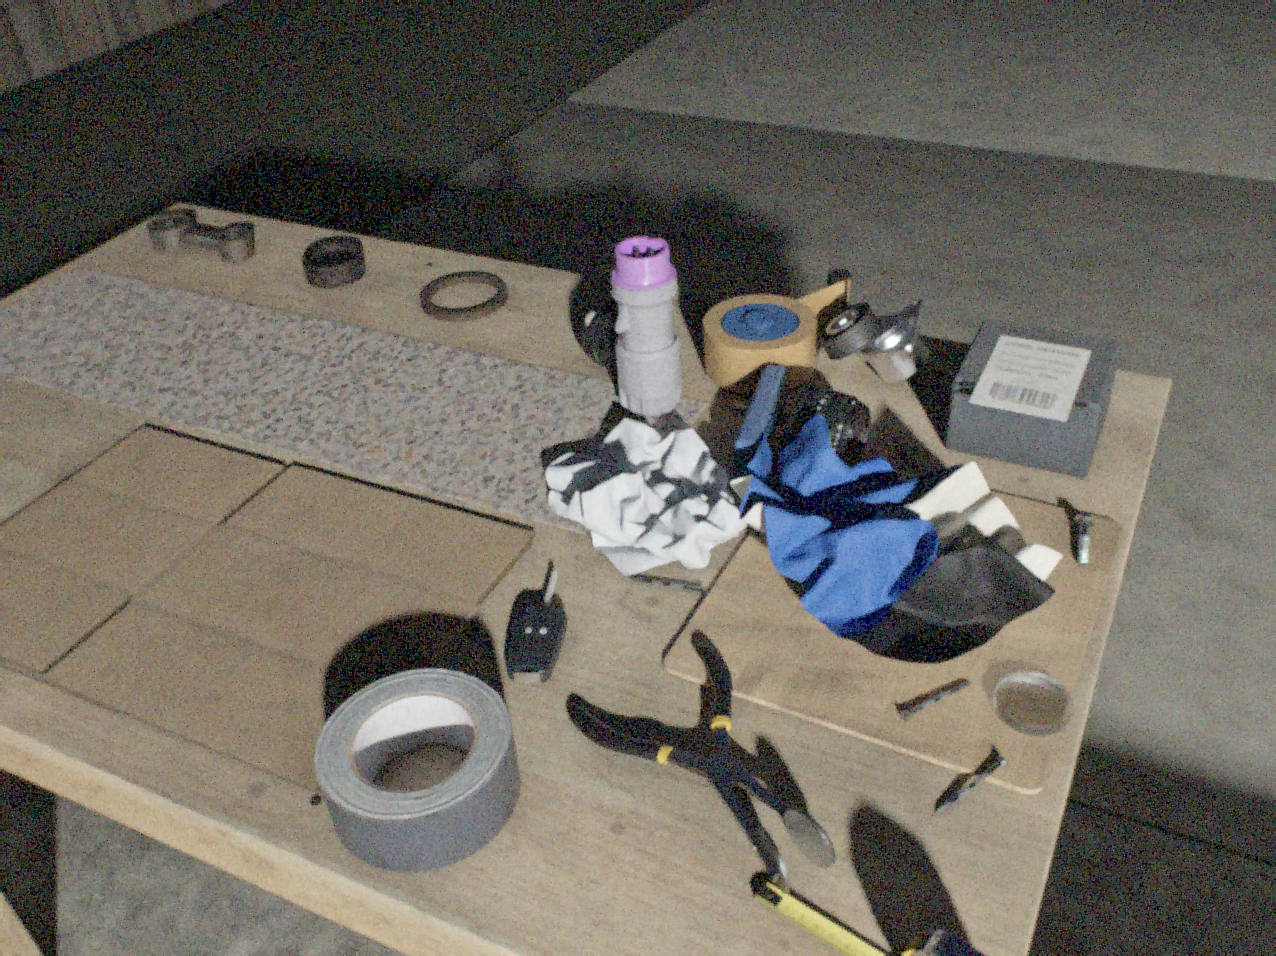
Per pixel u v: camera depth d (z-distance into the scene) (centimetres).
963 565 82.1
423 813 69.1
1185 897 155.5
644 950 66.8
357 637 87.6
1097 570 89.1
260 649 87.2
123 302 135.1
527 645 84.8
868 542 84.2
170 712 82.6
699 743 78.5
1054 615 85.5
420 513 99.2
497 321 126.6
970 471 88.4
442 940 75.2
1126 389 109.1
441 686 77.2
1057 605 86.3
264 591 92.4
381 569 93.7
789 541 86.2
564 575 92.9
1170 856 160.6
